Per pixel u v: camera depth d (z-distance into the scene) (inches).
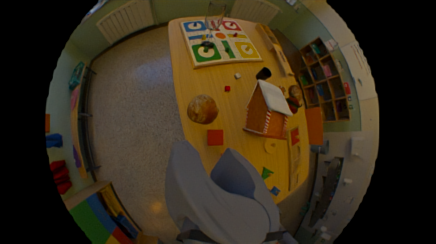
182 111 13.78
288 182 16.91
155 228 33.43
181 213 2.29
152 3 19.45
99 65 31.02
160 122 39.07
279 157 16.44
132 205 32.66
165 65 40.34
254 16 38.96
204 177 2.75
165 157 38.65
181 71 14.00
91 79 29.62
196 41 14.20
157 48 39.71
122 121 35.45
